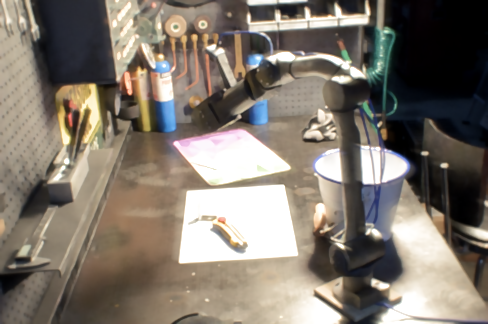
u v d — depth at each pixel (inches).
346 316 55.41
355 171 53.14
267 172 83.79
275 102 103.19
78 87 74.30
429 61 238.54
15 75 53.90
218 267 63.72
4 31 52.14
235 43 99.13
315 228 66.40
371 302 55.77
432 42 235.94
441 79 248.18
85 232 67.79
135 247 68.37
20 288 51.93
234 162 87.54
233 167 85.99
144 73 98.13
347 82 50.72
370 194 62.41
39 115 59.52
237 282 61.10
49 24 61.80
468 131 197.04
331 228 64.31
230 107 63.28
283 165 85.57
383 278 60.31
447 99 225.96
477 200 78.16
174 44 99.42
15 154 52.59
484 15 296.15
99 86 86.26
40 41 61.47
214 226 70.64
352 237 54.84
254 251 66.06
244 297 58.81
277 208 74.55
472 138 191.71
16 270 45.25
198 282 61.52
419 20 232.88
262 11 97.32
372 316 55.23
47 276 58.94
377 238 55.95
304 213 73.04
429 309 55.71
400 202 74.12
